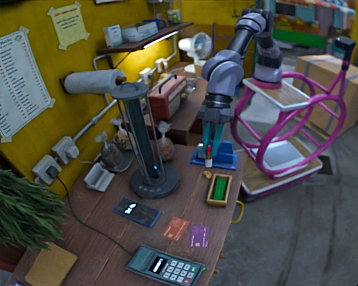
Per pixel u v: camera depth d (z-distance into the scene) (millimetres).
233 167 763
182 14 2559
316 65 1734
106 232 597
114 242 568
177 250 540
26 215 247
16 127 500
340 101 1023
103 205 682
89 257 522
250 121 2414
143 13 945
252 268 1135
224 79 488
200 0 2300
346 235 1154
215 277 1119
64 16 518
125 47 701
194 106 1018
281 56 948
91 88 593
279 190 1636
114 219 636
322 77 1743
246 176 1574
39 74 529
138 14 907
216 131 545
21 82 476
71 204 687
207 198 644
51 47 533
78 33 612
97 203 689
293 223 1367
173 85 913
